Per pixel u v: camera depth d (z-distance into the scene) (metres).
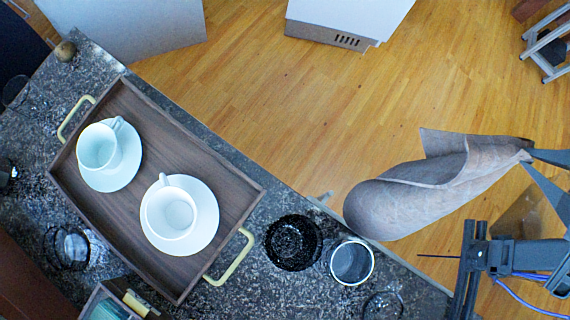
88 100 0.553
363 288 0.539
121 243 0.496
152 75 1.418
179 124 0.531
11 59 0.773
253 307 0.509
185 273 0.501
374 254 0.556
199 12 1.255
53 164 0.481
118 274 0.488
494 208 1.490
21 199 0.482
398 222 0.403
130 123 0.548
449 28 1.743
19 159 0.500
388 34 1.370
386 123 1.510
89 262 0.483
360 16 1.290
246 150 1.392
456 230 1.430
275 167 1.391
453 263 1.388
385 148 1.478
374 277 0.546
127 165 0.522
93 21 1.007
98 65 0.573
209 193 0.523
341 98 1.509
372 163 1.452
